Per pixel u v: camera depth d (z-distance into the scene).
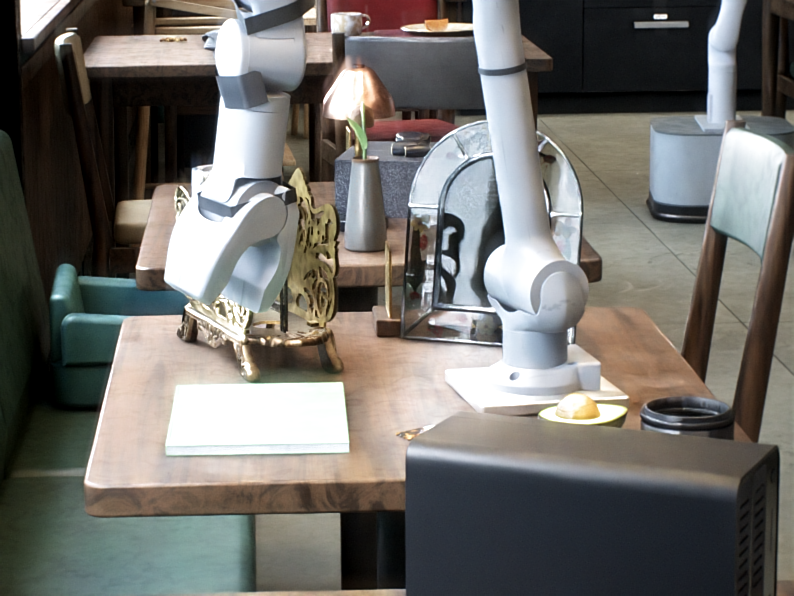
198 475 2.030
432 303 2.535
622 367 2.407
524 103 2.207
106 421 2.217
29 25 5.119
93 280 3.632
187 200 2.500
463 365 2.425
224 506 2.012
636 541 1.446
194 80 5.525
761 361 3.192
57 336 3.389
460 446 1.500
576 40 10.132
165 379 2.381
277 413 2.199
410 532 1.517
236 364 2.442
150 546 2.753
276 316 2.476
